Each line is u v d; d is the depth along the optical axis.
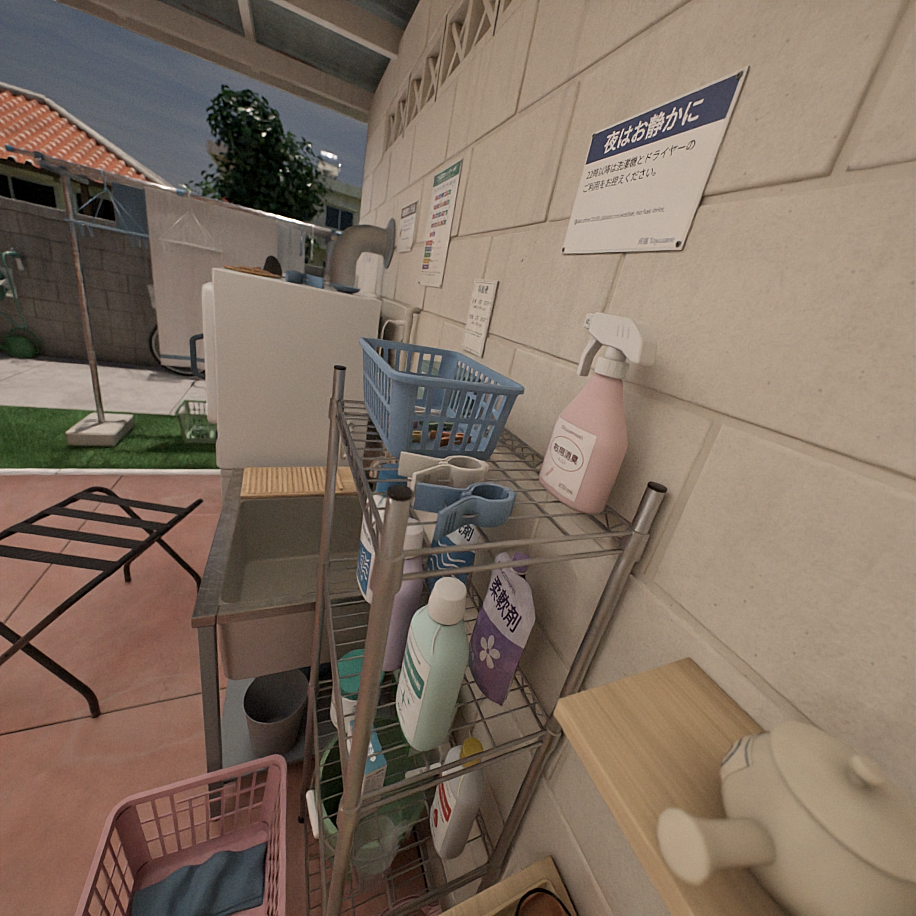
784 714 0.313
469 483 0.415
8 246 3.726
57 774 1.069
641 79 0.461
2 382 3.324
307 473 1.393
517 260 0.704
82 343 4.226
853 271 0.282
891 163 0.268
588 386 0.418
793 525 0.311
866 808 0.199
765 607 0.327
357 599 0.921
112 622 1.512
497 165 0.782
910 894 0.182
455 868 0.860
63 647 1.387
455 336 0.954
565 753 0.553
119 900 0.831
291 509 1.259
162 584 1.724
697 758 0.289
